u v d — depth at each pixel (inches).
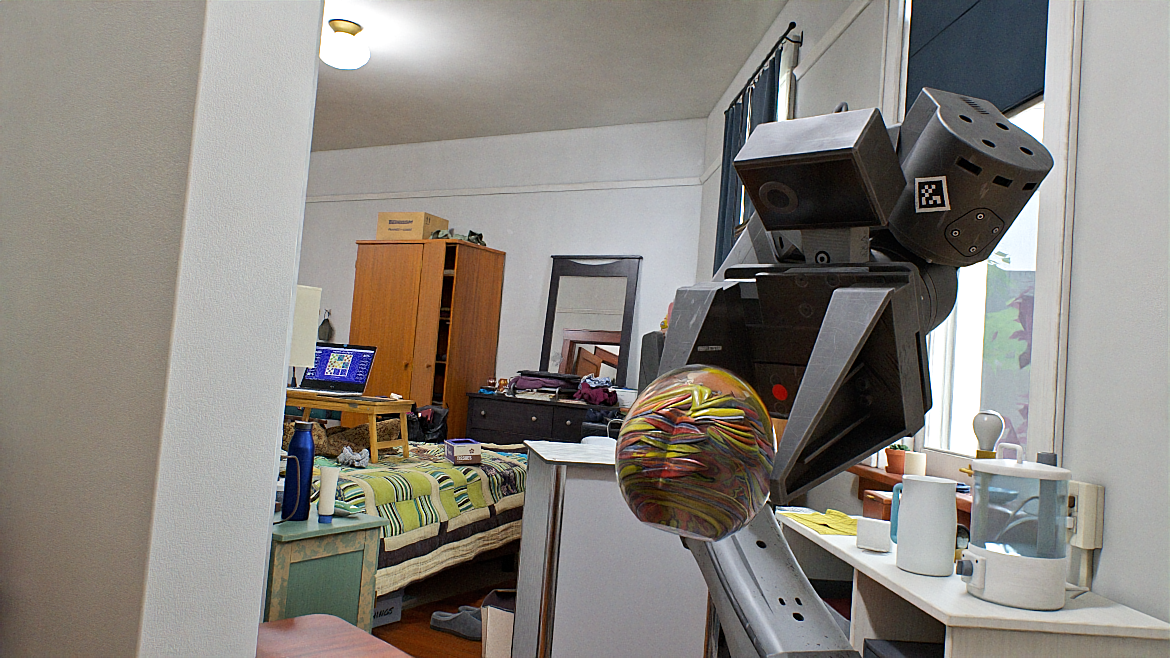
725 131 189.15
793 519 82.59
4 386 49.86
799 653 19.80
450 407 246.44
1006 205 16.06
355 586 94.96
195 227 43.26
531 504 84.48
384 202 295.02
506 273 266.09
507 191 268.15
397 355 253.61
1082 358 65.61
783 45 161.92
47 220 49.13
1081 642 51.98
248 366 46.27
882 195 15.59
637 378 239.93
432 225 264.62
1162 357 57.24
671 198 239.65
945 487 61.73
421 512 131.02
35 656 45.79
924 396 15.58
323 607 91.10
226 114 44.52
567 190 257.10
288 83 47.80
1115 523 60.44
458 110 248.75
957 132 15.89
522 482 155.71
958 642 51.47
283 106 47.57
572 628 72.89
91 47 48.44
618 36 184.73
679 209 238.10
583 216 253.76
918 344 15.33
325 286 305.87
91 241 46.67
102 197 46.52
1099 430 62.96
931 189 16.35
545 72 210.89
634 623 73.95
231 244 45.08
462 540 138.44
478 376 257.00
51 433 46.95
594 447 88.04
